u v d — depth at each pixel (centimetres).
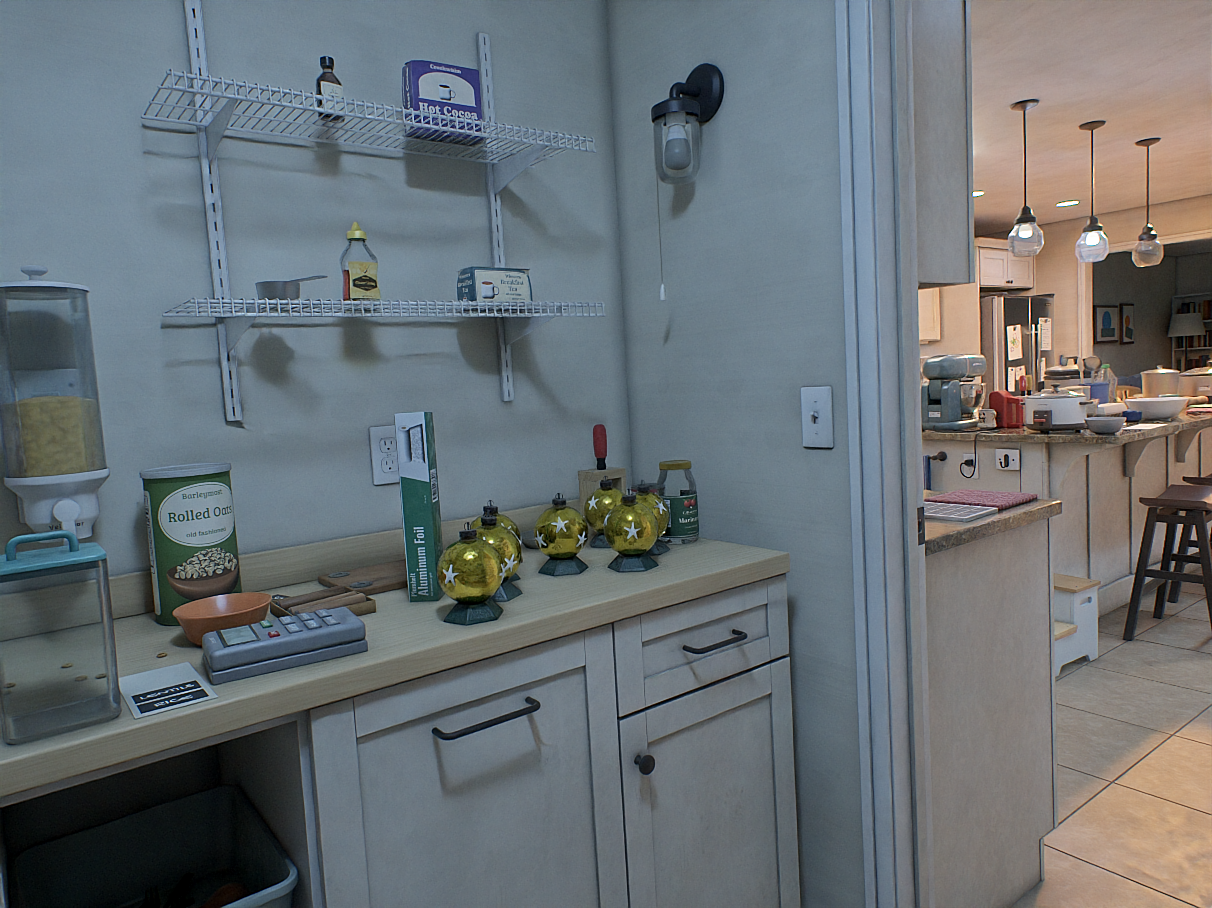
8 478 118.1
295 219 152.4
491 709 119.3
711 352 177.0
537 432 185.7
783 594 156.4
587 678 128.9
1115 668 329.8
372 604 130.0
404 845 111.8
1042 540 196.1
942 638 171.0
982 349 704.9
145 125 137.4
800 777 168.6
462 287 160.9
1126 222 714.4
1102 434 340.7
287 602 132.0
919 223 161.3
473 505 176.5
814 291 154.1
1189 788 238.5
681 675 141.0
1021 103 388.6
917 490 152.3
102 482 125.1
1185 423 372.5
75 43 131.4
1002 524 179.9
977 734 180.6
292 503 153.6
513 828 122.2
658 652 138.5
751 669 152.6
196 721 94.2
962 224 170.6
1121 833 218.2
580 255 191.4
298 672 104.4
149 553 139.7
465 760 117.0
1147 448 402.8
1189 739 268.0
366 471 162.0
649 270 190.3
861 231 143.9
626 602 131.9
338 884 105.9
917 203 160.7
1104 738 271.3
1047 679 199.7
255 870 122.3
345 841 106.2
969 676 177.9
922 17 159.5
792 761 159.5
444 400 171.6
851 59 142.3
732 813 150.6
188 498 128.3
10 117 126.7
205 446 144.4
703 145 173.0
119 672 108.8
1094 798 235.7
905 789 152.9
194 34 140.4
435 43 168.0
